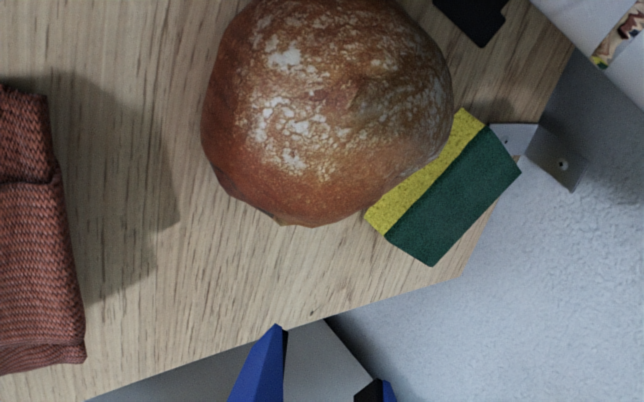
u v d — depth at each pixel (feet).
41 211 0.495
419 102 0.596
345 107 0.553
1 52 0.419
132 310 0.822
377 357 1.900
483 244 1.408
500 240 1.364
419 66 0.578
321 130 0.568
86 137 0.563
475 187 1.002
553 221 1.234
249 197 0.660
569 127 1.113
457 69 0.849
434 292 1.598
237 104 0.556
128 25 0.490
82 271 0.704
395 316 1.760
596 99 1.041
